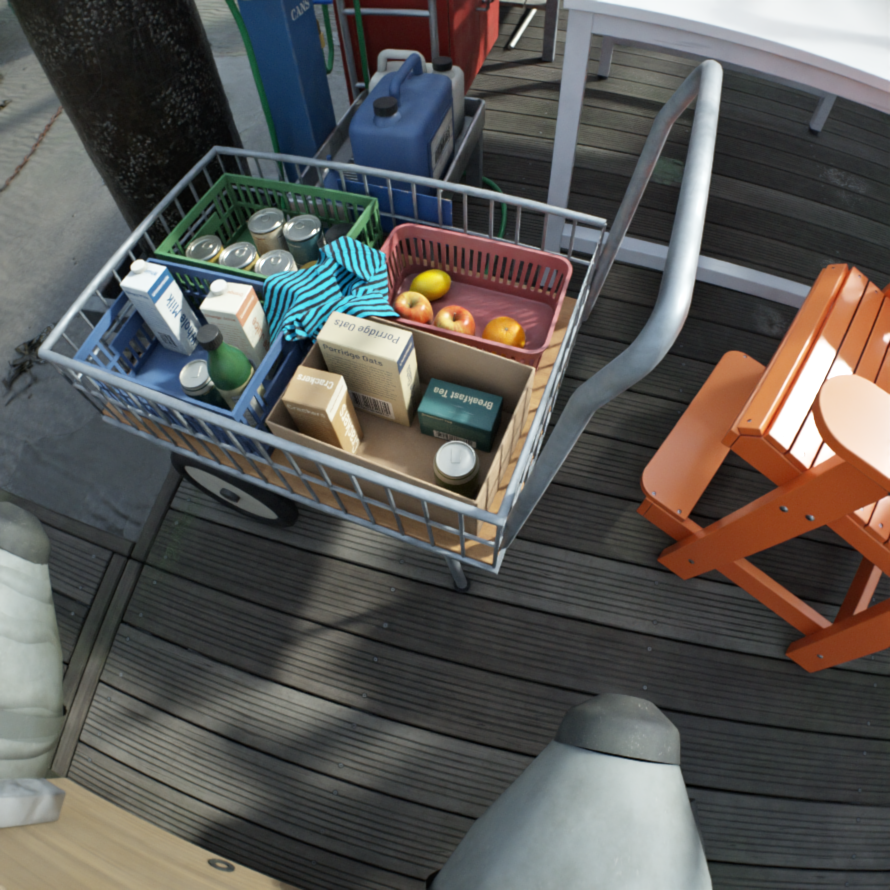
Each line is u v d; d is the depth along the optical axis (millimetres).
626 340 1480
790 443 746
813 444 751
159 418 859
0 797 472
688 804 547
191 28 1090
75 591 1185
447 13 1423
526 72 2154
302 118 1295
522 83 2107
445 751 1038
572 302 1078
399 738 1051
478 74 2148
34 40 919
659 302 378
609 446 1337
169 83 1121
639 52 2273
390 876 925
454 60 1561
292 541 1244
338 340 804
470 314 988
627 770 538
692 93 605
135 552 1232
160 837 683
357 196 1003
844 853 887
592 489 1289
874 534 718
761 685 1071
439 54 1552
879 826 904
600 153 1869
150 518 1272
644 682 1089
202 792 992
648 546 1223
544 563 1212
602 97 2058
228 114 1369
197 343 1044
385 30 1509
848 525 746
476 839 552
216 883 602
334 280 920
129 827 669
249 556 1228
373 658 1126
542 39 2322
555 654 1123
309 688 1097
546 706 1075
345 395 820
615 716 580
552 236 1375
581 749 573
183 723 1057
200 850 697
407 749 1041
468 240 1005
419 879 934
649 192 1768
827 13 881
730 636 1123
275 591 1192
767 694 1061
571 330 862
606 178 1800
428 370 950
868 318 861
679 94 615
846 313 855
